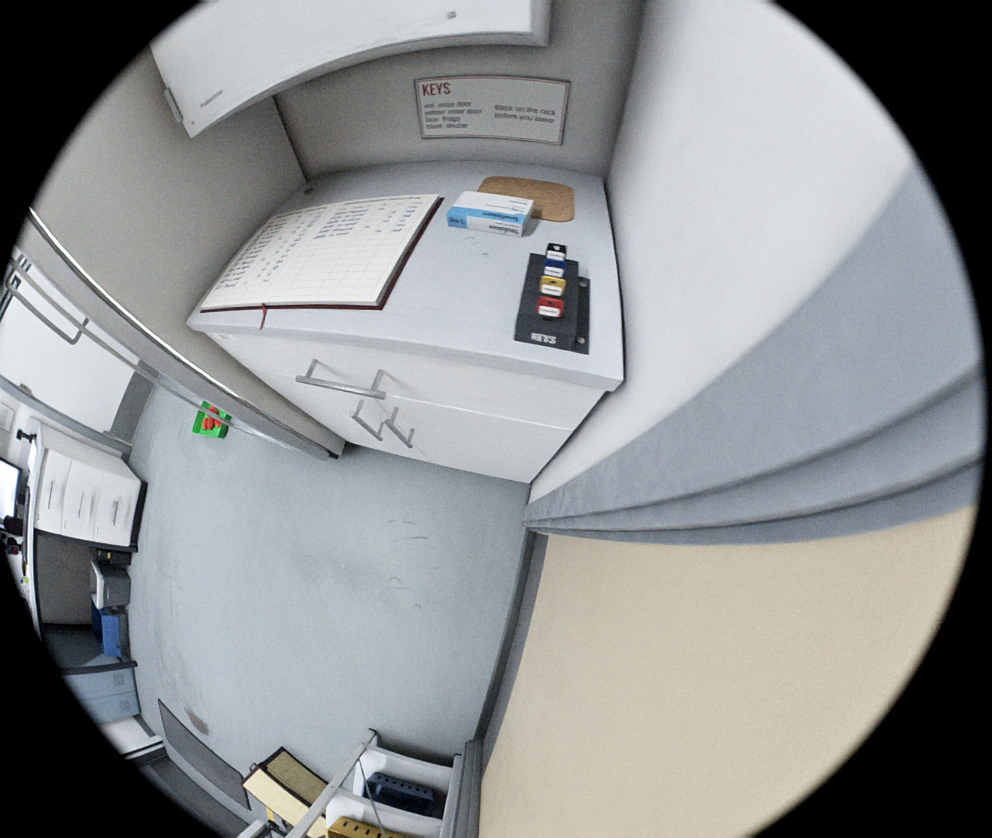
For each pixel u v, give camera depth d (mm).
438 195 405
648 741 113
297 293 321
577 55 234
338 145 458
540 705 371
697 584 166
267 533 1023
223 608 850
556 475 599
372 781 437
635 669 190
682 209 173
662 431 174
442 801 448
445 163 490
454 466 1015
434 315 307
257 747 511
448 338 294
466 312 308
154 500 1032
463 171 466
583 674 285
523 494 1101
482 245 355
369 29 101
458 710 753
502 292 319
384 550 1019
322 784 459
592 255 348
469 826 235
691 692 111
